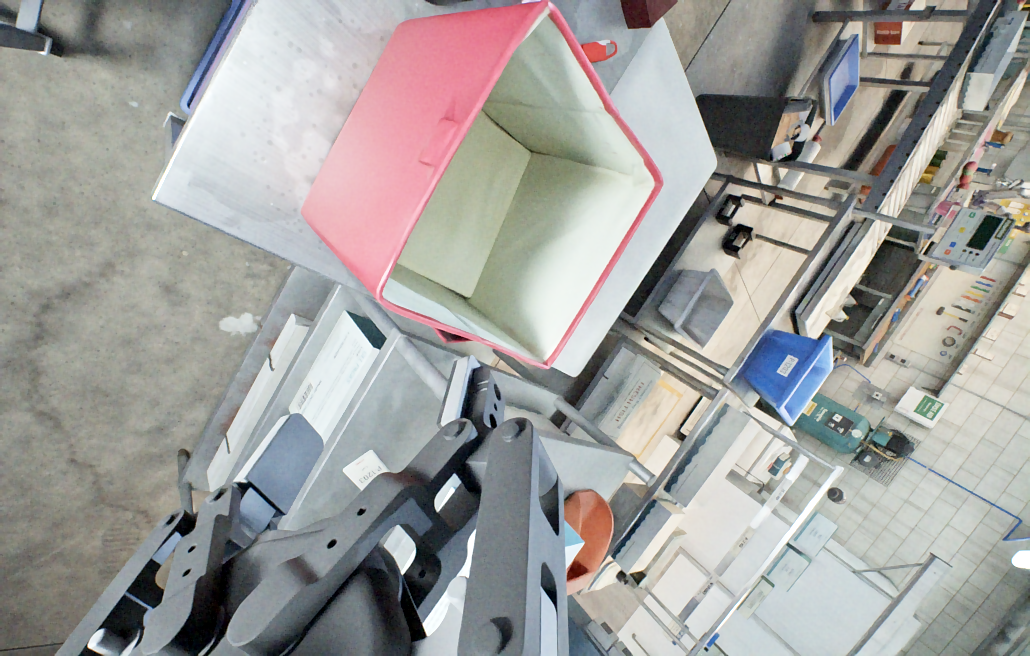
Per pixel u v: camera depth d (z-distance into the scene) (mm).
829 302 2116
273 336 1250
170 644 81
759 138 1921
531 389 1091
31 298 995
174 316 1215
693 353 2162
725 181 2328
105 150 958
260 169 481
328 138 509
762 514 2317
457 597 74
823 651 3071
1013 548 3869
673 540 2314
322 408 935
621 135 442
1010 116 4837
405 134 384
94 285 1064
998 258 4556
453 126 327
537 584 75
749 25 2133
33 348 1041
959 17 1906
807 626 3177
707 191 2637
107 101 920
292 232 535
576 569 955
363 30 476
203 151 441
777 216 3478
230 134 448
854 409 5053
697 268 2555
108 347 1146
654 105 865
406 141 378
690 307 2308
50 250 977
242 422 1235
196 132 430
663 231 1098
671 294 2449
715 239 2522
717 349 4084
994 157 4841
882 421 4667
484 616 69
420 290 492
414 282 519
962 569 4056
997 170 4791
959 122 5122
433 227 603
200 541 109
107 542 1395
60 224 968
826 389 5298
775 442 3831
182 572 101
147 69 937
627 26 689
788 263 4185
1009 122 4829
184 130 425
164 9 905
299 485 161
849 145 3743
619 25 681
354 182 429
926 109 1916
